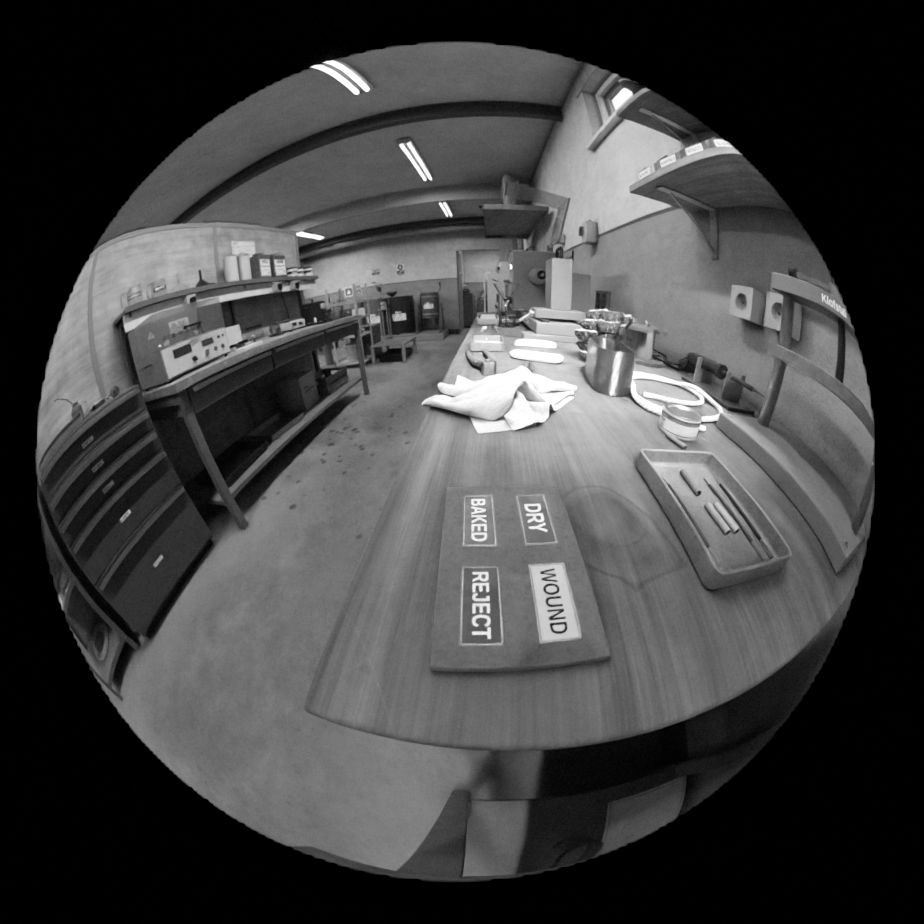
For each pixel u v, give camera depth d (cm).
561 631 12.3
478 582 15.3
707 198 29.9
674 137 26.2
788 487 17.8
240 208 200.3
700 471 22.9
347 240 538.9
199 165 70.3
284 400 215.3
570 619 12.8
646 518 19.1
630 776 37.9
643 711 8.3
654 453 23.9
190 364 97.6
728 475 20.0
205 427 156.0
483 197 293.4
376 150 166.4
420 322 648.2
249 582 104.0
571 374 51.2
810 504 14.0
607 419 34.0
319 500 153.9
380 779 46.3
